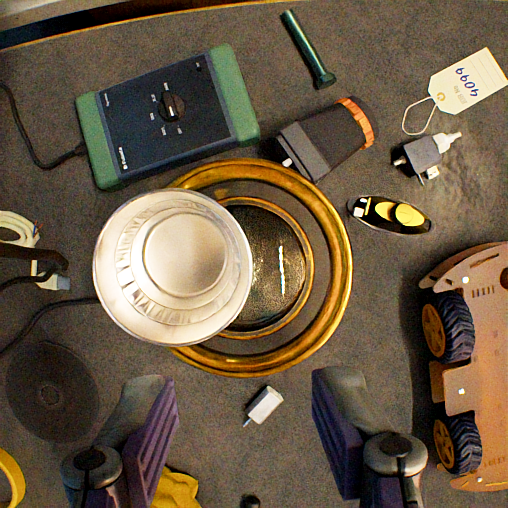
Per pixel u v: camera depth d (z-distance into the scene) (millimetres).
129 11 835
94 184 383
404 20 369
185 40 376
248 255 185
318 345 268
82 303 380
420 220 351
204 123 344
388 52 371
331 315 270
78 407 389
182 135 345
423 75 370
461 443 318
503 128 369
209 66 343
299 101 375
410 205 372
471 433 321
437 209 374
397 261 377
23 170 385
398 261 377
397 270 377
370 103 373
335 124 327
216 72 343
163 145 346
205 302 243
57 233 386
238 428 386
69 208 385
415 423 381
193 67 343
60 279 380
